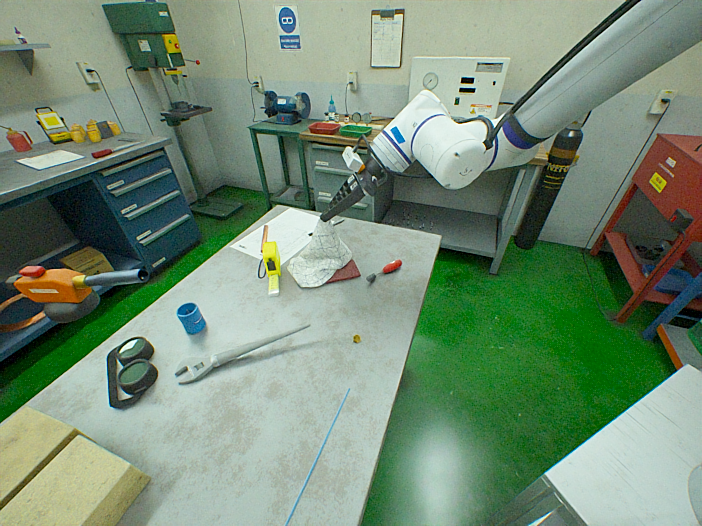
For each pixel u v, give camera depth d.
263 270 0.843
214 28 2.405
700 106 1.656
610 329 1.708
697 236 1.345
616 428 0.513
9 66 1.712
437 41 1.920
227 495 0.434
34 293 0.455
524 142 0.535
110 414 0.530
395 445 1.249
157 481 0.449
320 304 0.735
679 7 0.310
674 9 0.313
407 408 1.370
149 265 2.059
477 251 2.049
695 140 1.629
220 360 0.592
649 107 1.734
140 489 0.436
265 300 0.749
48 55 1.852
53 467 0.410
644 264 1.778
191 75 2.739
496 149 0.560
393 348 0.630
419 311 0.712
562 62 0.406
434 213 2.455
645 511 0.425
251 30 2.307
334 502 0.426
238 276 0.824
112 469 0.407
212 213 2.790
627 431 0.509
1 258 1.853
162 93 2.317
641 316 1.781
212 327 0.683
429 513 1.072
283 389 0.562
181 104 2.262
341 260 0.818
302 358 0.614
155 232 2.047
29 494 0.386
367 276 0.795
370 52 2.096
